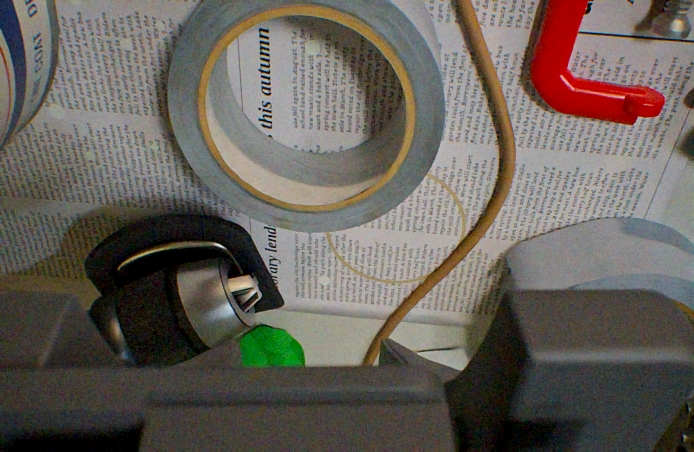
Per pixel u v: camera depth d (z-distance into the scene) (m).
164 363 0.334
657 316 0.073
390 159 0.283
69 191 0.355
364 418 0.064
